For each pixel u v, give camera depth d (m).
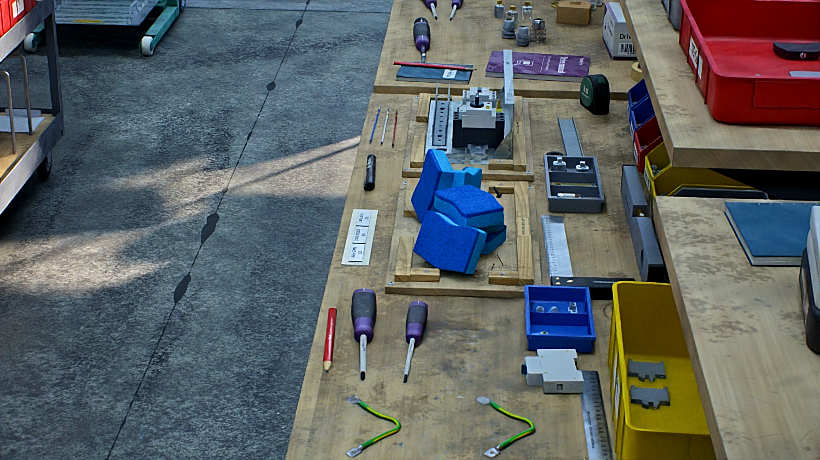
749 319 1.022
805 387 0.935
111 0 6.445
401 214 2.304
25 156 4.466
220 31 6.519
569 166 2.519
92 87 5.763
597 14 3.465
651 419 1.758
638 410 1.777
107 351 3.776
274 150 5.146
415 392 1.817
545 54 3.116
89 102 5.595
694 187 2.268
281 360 3.745
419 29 3.199
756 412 0.906
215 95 5.695
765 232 1.140
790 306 1.042
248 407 3.528
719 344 0.987
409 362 1.873
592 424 1.751
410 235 2.230
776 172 1.375
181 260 4.293
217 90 5.752
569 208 2.348
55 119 4.775
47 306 4.006
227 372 3.684
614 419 1.737
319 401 1.793
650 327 1.882
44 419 3.463
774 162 1.341
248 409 3.519
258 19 6.710
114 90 5.733
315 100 5.657
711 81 1.415
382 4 6.986
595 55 3.157
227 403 3.544
